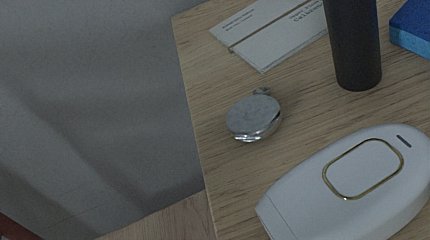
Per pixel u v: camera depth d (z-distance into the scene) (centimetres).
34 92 60.4
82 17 53.8
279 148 31.4
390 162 22.6
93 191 78.0
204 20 50.5
